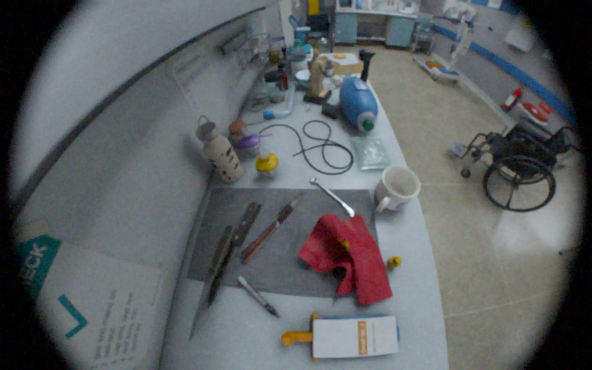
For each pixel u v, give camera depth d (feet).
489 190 4.299
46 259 0.371
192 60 1.194
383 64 9.843
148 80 0.836
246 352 0.867
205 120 1.499
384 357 0.784
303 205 1.399
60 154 0.447
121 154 0.735
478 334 2.454
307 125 1.951
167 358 0.828
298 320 0.961
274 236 1.279
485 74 6.843
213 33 1.403
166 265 1.042
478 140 5.529
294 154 1.694
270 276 1.124
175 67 1.030
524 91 4.841
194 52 1.196
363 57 1.829
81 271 0.502
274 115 2.092
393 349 0.747
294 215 1.359
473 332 2.506
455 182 4.605
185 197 1.290
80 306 0.464
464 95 7.519
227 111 1.901
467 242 3.604
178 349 0.866
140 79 0.779
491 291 2.860
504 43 5.146
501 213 3.837
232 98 2.000
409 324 0.864
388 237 1.192
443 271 3.354
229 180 1.553
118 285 0.674
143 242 0.878
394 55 10.983
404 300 0.949
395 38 11.004
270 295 1.058
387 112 6.710
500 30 5.103
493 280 2.977
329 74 2.578
